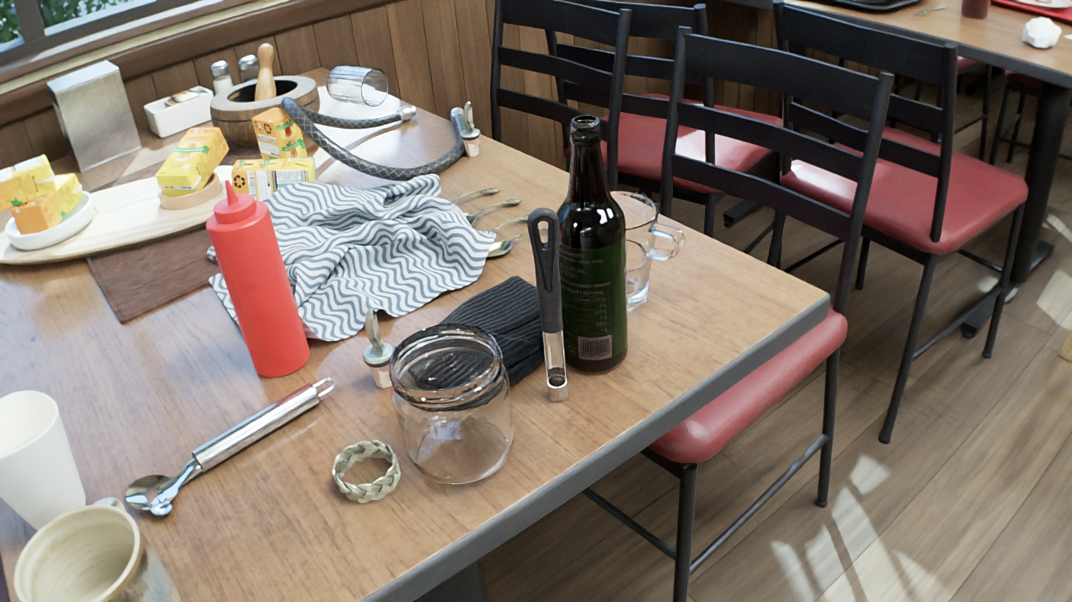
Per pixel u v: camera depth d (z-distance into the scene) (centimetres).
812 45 134.3
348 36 164.0
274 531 55.2
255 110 112.9
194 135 102.9
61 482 53.1
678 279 79.6
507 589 134.6
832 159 110.2
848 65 296.8
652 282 79.4
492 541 55.8
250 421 62.7
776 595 128.6
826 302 75.4
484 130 197.9
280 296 67.3
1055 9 172.0
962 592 123.6
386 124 121.7
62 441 53.0
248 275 64.5
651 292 77.9
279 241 87.4
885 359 178.7
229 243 62.7
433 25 176.3
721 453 158.6
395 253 86.0
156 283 86.2
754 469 154.0
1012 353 175.8
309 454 61.9
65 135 124.5
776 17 138.5
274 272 66.1
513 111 201.4
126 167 120.0
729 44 118.1
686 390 65.4
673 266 81.7
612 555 139.3
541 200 96.5
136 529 45.0
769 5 181.1
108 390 70.5
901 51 119.3
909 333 144.3
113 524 47.4
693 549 138.9
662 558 137.8
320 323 77.4
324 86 144.4
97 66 122.4
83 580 48.2
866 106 104.0
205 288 85.1
